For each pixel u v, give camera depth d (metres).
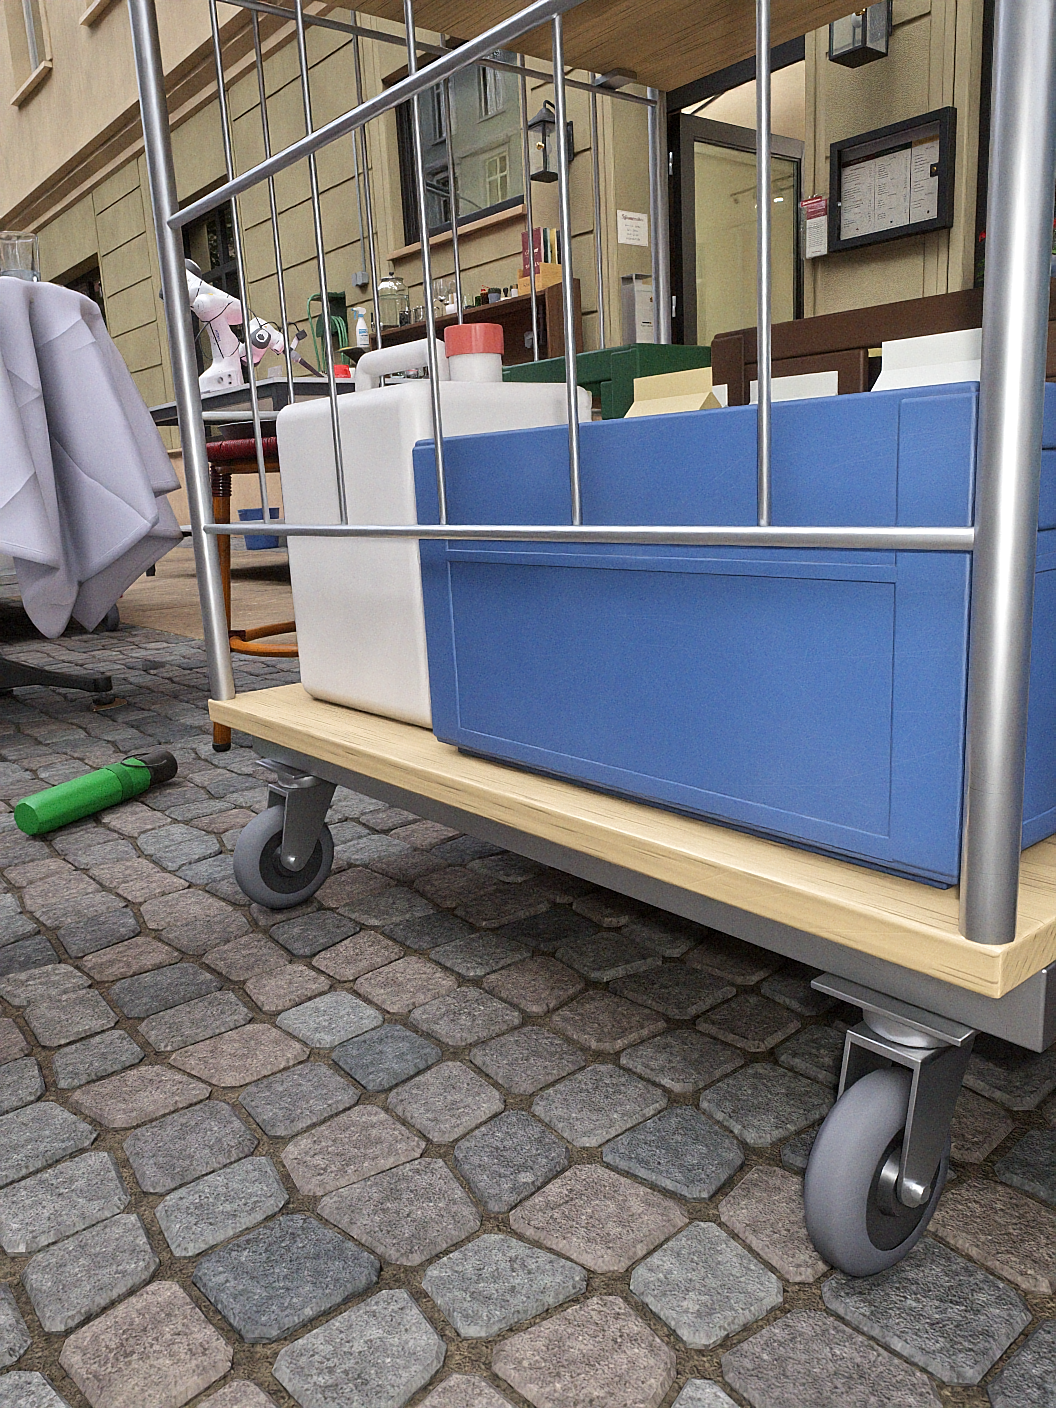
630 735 0.602
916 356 0.523
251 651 1.499
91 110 10.055
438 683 0.744
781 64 4.655
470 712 0.722
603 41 1.084
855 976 0.523
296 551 0.935
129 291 10.044
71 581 1.904
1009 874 0.416
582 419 0.864
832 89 4.168
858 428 0.456
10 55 11.453
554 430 0.606
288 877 1.003
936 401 0.425
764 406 0.477
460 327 0.816
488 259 5.947
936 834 0.460
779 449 0.489
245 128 7.793
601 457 0.580
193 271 4.512
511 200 5.864
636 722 0.596
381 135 6.519
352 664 0.893
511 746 0.690
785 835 0.528
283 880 0.999
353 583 0.866
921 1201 0.500
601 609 0.602
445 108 1.072
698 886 0.540
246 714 0.945
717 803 0.558
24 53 11.528
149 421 2.006
